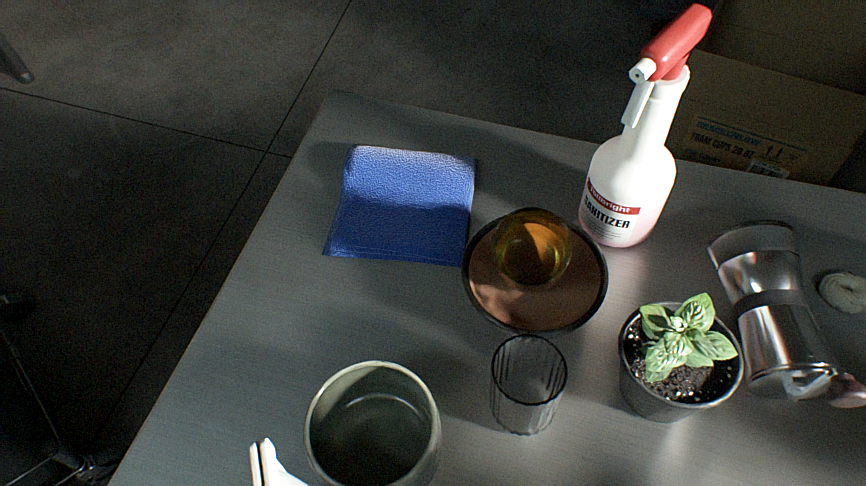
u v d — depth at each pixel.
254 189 1.997
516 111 2.126
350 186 0.845
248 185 2.005
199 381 0.731
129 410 1.659
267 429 0.701
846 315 0.749
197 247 1.896
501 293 0.742
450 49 2.281
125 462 0.690
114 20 2.393
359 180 0.845
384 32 2.335
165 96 2.203
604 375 0.719
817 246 0.794
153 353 1.733
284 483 0.444
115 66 2.277
